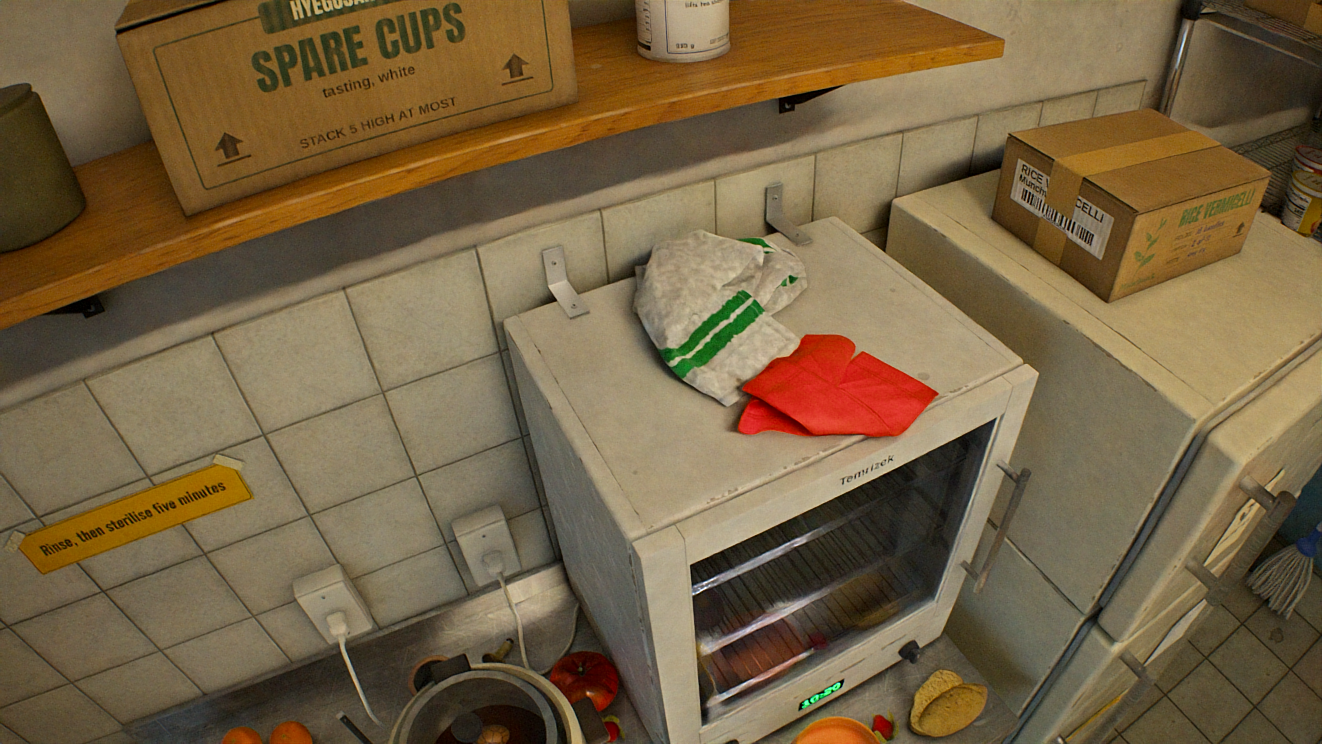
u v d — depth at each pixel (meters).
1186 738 1.752
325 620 0.996
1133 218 0.787
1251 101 1.505
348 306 0.795
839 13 0.758
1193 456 0.742
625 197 0.901
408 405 0.909
